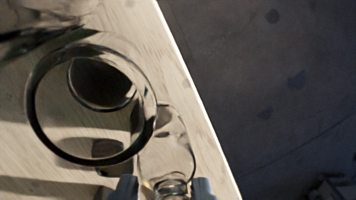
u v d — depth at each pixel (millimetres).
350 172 1875
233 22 1066
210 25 1059
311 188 1825
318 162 1660
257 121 1351
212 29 1069
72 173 218
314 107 1380
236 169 1511
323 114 1424
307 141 1514
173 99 196
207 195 111
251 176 1573
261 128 1381
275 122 1378
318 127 1472
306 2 1056
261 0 1030
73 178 221
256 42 1126
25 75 167
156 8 161
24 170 209
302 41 1156
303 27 1119
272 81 1242
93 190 232
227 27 1073
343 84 1339
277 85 1259
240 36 1102
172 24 1034
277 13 1069
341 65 1267
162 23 167
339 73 1292
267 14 1066
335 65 1259
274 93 1280
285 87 1273
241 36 1102
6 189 219
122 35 166
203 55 1122
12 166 205
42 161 206
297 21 1100
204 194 112
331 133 1531
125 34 166
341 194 1441
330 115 1442
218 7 1024
